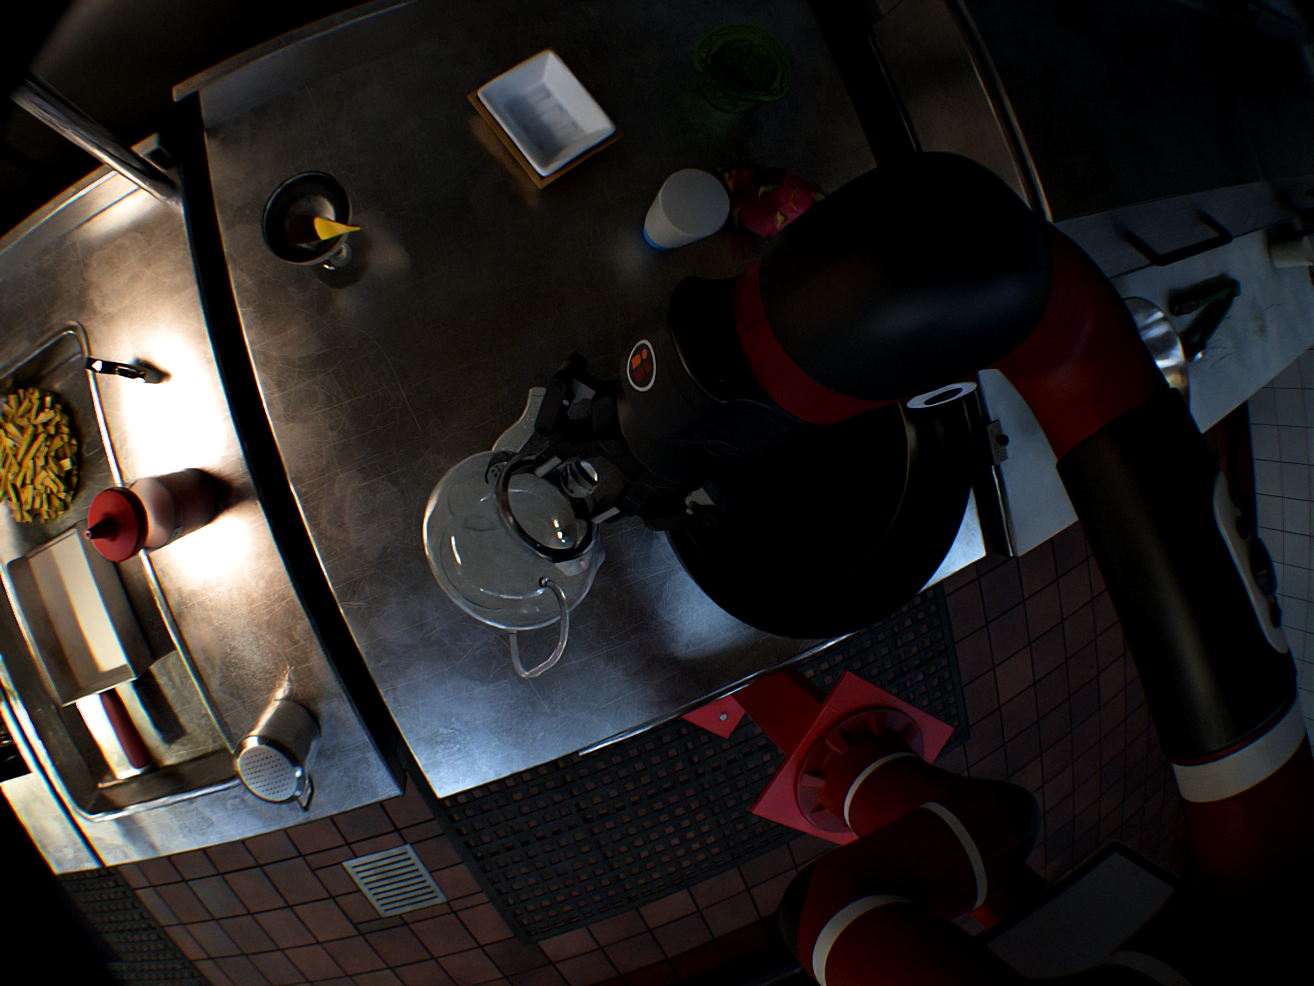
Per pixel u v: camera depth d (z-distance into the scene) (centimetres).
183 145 66.2
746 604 68.3
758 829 178.3
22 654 51.2
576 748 68.4
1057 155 57.5
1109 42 59.7
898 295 23.6
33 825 47.8
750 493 70.7
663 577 69.5
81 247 48.4
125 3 34.5
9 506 51.7
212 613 56.2
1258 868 21.1
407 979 153.4
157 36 42.5
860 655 180.9
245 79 47.7
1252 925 18.9
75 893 118.7
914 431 74.6
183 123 61.3
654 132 65.5
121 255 50.3
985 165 61.2
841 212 24.9
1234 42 69.8
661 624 69.8
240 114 53.4
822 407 29.6
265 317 56.8
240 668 57.3
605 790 164.6
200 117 49.2
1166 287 86.5
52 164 48.6
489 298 62.8
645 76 64.7
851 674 90.6
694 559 67.8
